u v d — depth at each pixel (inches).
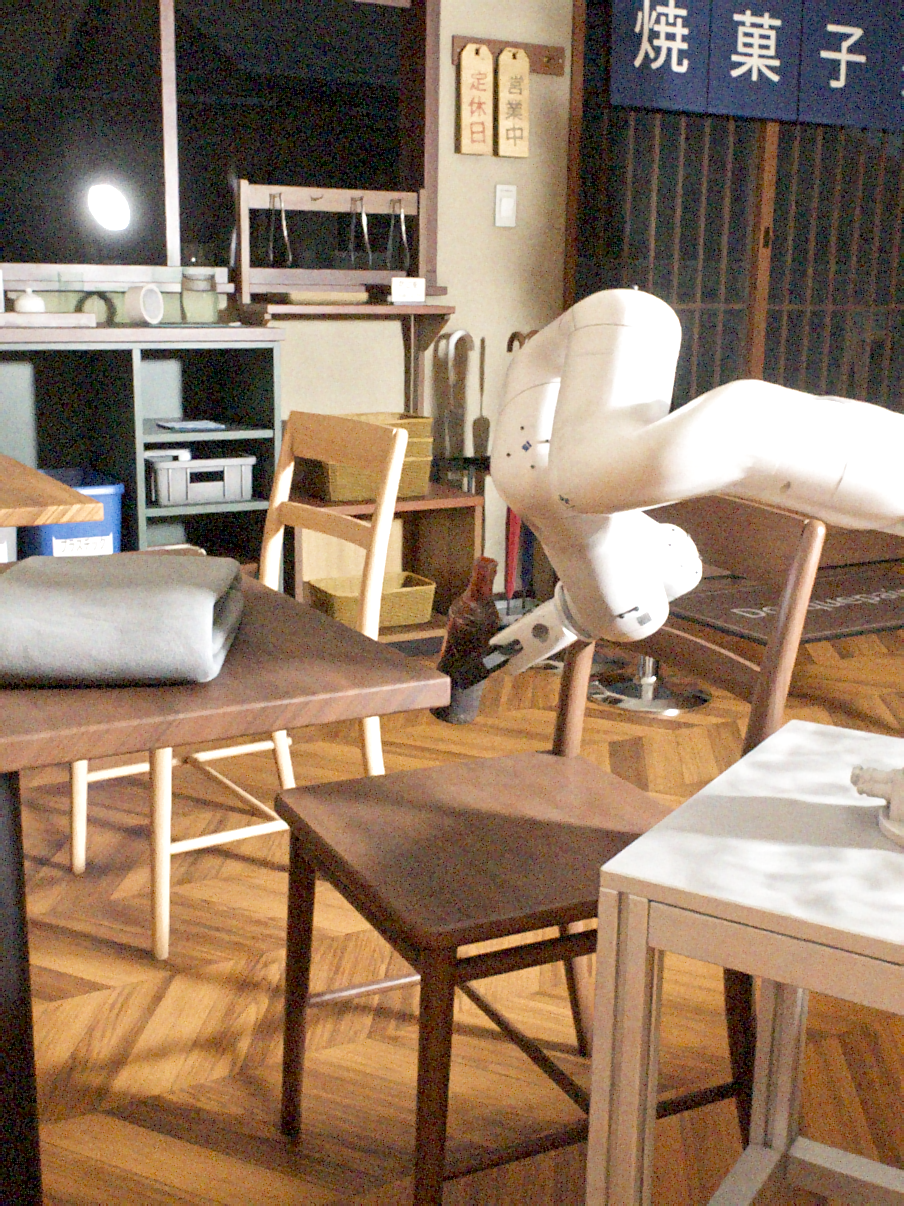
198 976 82.77
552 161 166.97
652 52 167.82
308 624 49.01
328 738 126.09
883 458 39.43
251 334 134.08
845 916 38.30
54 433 143.97
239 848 101.45
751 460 38.91
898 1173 56.47
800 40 178.43
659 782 116.32
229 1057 74.22
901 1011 37.24
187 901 92.69
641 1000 41.37
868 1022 78.83
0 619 40.86
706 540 62.48
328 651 45.50
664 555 55.51
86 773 95.52
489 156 162.74
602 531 48.44
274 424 138.59
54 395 143.18
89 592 42.11
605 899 41.36
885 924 37.86
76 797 95.32
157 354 147.55
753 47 175.04
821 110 182.11
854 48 182.91
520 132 162.19
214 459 137.49
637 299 40.95
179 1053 74.53
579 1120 69.15
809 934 38.14
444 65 157.66
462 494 153.33
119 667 40.40
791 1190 59.31
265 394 139.85
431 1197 53.37
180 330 130.61
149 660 40.46
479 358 167.55
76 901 92.42
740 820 45.06
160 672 40.62
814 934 38.07
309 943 65.29
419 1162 53.20
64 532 131.93
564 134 167.03
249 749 102.18
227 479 138.82
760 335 190.44
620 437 39.39
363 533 90.01
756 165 186.33
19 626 40.73
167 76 144.71
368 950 86.33
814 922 38.02
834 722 133.15
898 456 39.54
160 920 84.17
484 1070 73.40
